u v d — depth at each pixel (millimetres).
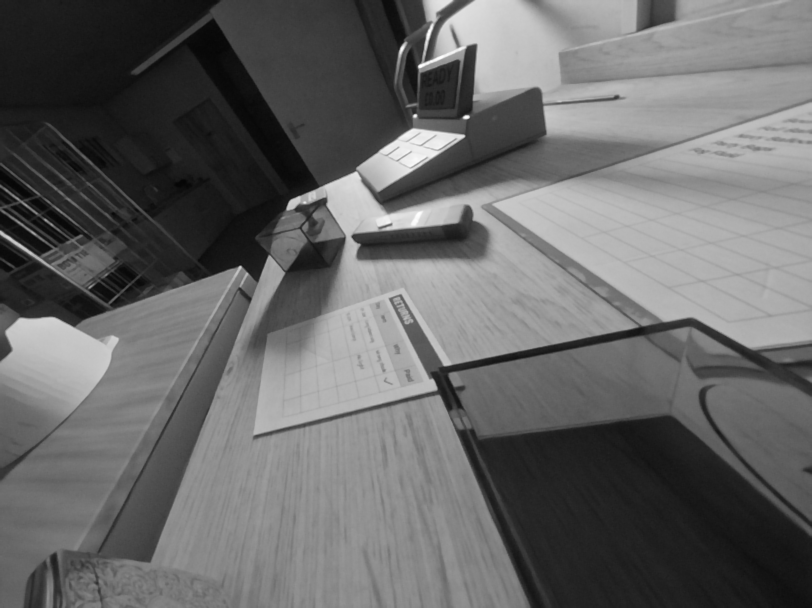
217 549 146
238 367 262
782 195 167
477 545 109
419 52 1174
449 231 270
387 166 484
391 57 1897
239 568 136
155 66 3770
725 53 314
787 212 158
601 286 170
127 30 2712
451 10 612
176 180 4776
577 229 216
